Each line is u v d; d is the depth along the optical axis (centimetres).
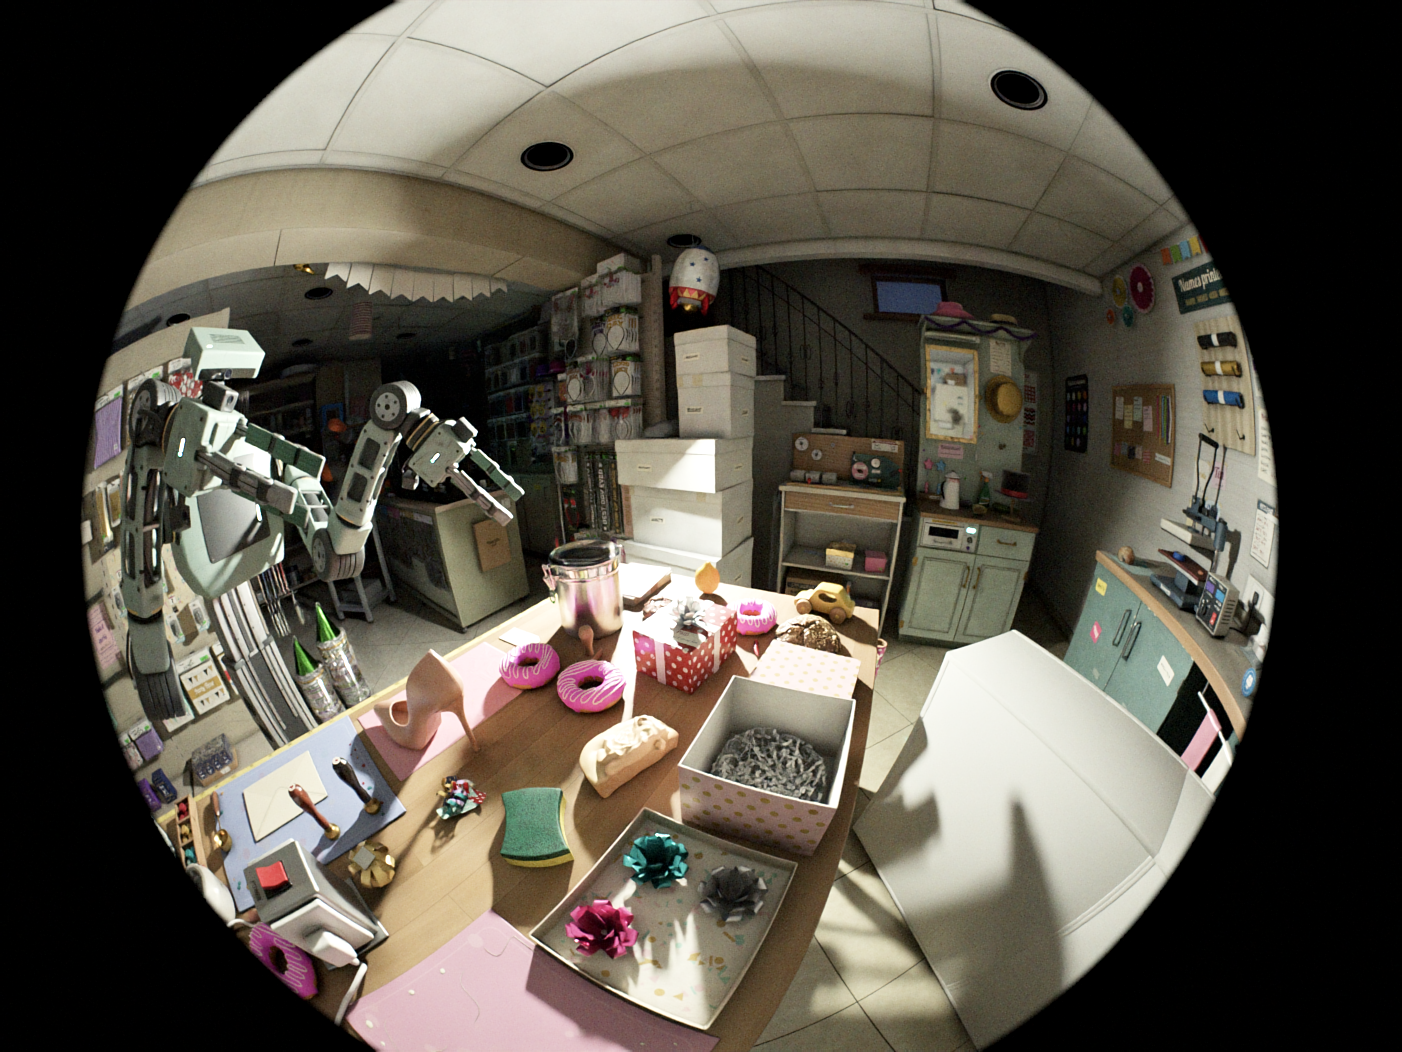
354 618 225.9
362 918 10.1
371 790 27.3
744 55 40.8
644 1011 10.5
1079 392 146.9
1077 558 159.0
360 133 33.1
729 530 167.4
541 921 18.5
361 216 64.8
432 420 46.0
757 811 26.2
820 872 23.4
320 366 224.1
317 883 8.5
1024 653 63.7
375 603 230.4
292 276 90.4
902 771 76.3
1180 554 36.9
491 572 237.6
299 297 115.8
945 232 126.4
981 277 192.9
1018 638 70.6
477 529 218.9
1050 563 202.0
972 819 47.8
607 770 34.0
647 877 23.7
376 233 75.4
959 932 31.4
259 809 14.0
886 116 55.7
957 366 159.5
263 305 94.2
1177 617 30.7
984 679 57.7
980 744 53.5
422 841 23.6
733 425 153.5
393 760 33.4
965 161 62.1
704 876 24.5
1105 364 105.1
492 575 238.5
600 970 14.3
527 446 337.2
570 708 48.4
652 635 53.3
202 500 24.0
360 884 14.8
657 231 177.2
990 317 134.0
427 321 263.4
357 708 40.5
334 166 40.2
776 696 38.7
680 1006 11.1
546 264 153.7
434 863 21.5
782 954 15.5
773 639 64.4
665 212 154.3
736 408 154.4
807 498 204.9
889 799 78.2
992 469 170.8
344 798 24.3
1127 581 61.4
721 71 49.8
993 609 157.9
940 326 145.3
